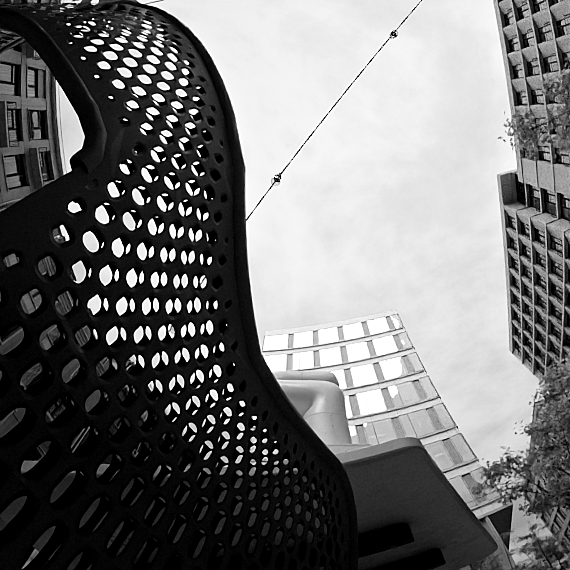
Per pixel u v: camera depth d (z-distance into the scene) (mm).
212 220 140
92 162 81
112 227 77
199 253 120
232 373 102
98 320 51
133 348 58
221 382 87
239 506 110
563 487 912
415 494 174
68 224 59
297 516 54
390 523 152
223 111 198
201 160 152
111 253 71
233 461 58
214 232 145
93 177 79
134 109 128
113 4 203
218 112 192
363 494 159
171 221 110
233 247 147
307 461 94
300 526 121
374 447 194
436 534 160
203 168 159
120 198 88
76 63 98
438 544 154
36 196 50
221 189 158
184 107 160
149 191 106
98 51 118
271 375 118
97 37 126
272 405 106
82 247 60
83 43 111
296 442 100
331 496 88
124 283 71
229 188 166
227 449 61
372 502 158
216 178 166
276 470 149
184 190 128
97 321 50
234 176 175
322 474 95
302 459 98
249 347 118
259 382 110
